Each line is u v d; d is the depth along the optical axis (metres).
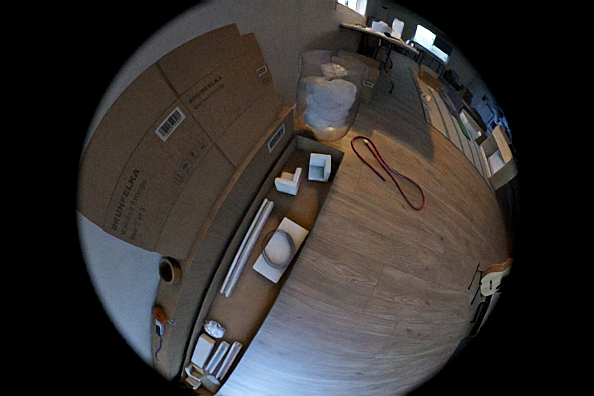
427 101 1.352
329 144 0.985
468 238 0.738
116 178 0.163
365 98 1.115
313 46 0.695
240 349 0.516
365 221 0.815
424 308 0.602
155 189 0.287
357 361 0.510
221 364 0.473
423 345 0.466
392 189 0.881
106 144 0.106
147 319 0.295
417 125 1.130
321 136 1.009
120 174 0.173
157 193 0.296
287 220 0.771
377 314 0.631
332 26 0.655
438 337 0.457
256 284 0.698
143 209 0.261
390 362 0.463
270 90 0.545
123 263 0.224
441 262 0.703
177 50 0.146
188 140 0.336
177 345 0.352
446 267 0.684
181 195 0.375
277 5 0.225
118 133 0.131
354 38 1.273
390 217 0.821
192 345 0.462
